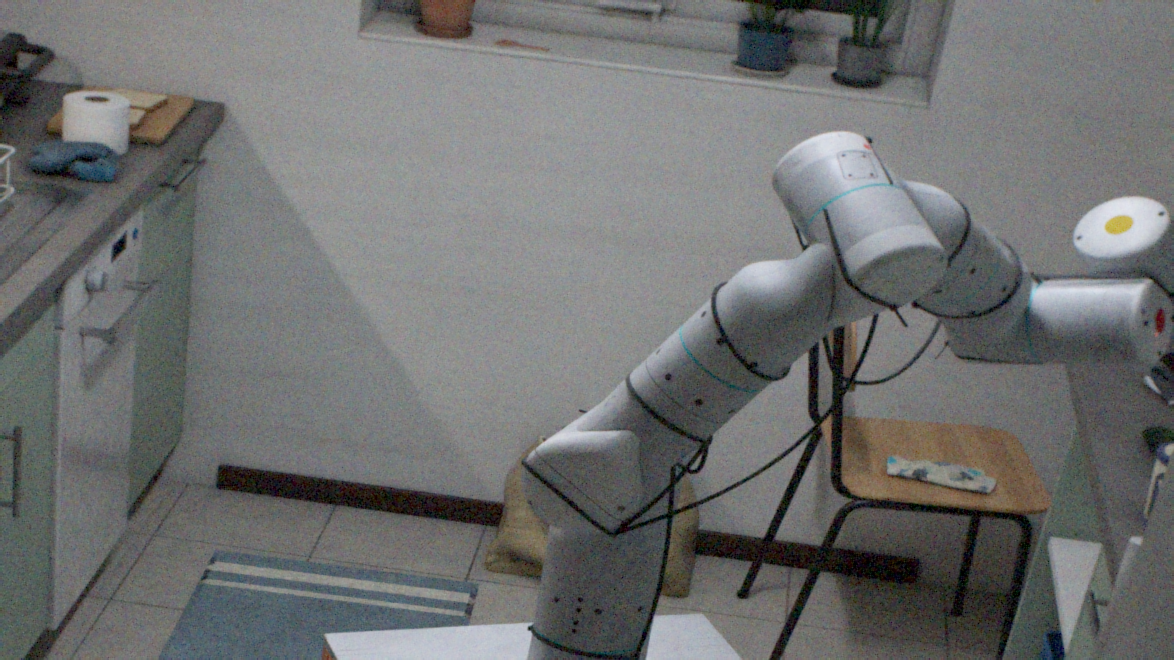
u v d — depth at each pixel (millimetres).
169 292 4342
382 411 4618
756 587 4587
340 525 4656
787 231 4295
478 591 4454
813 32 4289
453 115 4252
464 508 4704
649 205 4302
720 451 4571
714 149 4225
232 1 4183
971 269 2256
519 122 4243
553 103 4215
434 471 4680
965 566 4491
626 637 2494
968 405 4446
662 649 2754
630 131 4226
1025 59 4058
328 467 4706
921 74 4293
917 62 4281
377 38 4188
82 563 4043
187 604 4290
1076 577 3575
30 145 3943
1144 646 1255
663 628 2803
